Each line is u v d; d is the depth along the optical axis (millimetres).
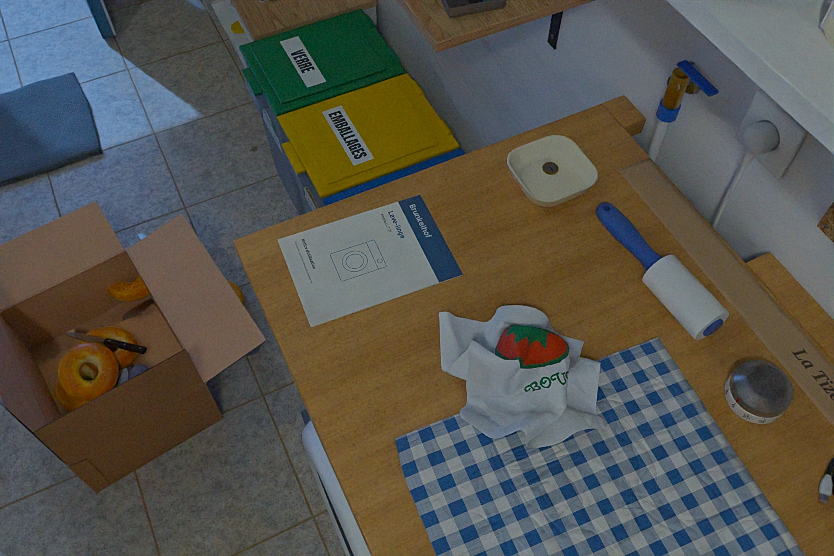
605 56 1204
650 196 1077
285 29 1974
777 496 836
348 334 951
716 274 1001
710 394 905
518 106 1545
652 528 813
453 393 905
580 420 849
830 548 805
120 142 2370
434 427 875
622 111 1173
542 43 1366
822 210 915
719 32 613
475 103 1736
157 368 1545
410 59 2016
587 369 888
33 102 2452
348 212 1061
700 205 1125
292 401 1877
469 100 1760
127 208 2221
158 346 1956
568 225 1048
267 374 1919
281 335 950
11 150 2335
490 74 1608
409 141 1740
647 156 1120
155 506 1731
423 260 1012
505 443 865
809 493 838
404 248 1023
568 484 840
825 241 929
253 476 1771
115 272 1937
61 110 2430
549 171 1095
